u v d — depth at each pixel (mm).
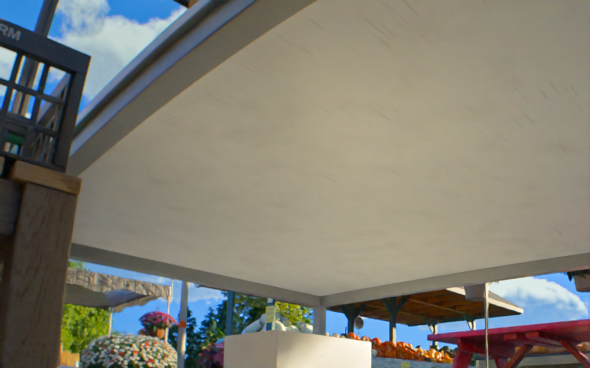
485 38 586
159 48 558
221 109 714
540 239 1407
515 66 643
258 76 642
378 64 634
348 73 651
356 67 638
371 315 10847
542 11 536
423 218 1234
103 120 653
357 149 873
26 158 460
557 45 597
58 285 475
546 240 1416
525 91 702
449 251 1518
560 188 1055
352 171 961
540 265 1612
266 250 1459
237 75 634
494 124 797
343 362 1378
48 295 466
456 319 11465
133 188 968
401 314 11039
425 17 547
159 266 1519
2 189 435
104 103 658
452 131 819
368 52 608
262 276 1769
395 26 561
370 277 1825
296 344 1241
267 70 630
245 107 715
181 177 938
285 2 459
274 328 6479
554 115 767
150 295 9801
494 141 854
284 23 542
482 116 773
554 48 603
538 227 1306
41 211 461
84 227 1170
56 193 475
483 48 606
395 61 629
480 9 534
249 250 1452
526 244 1454
